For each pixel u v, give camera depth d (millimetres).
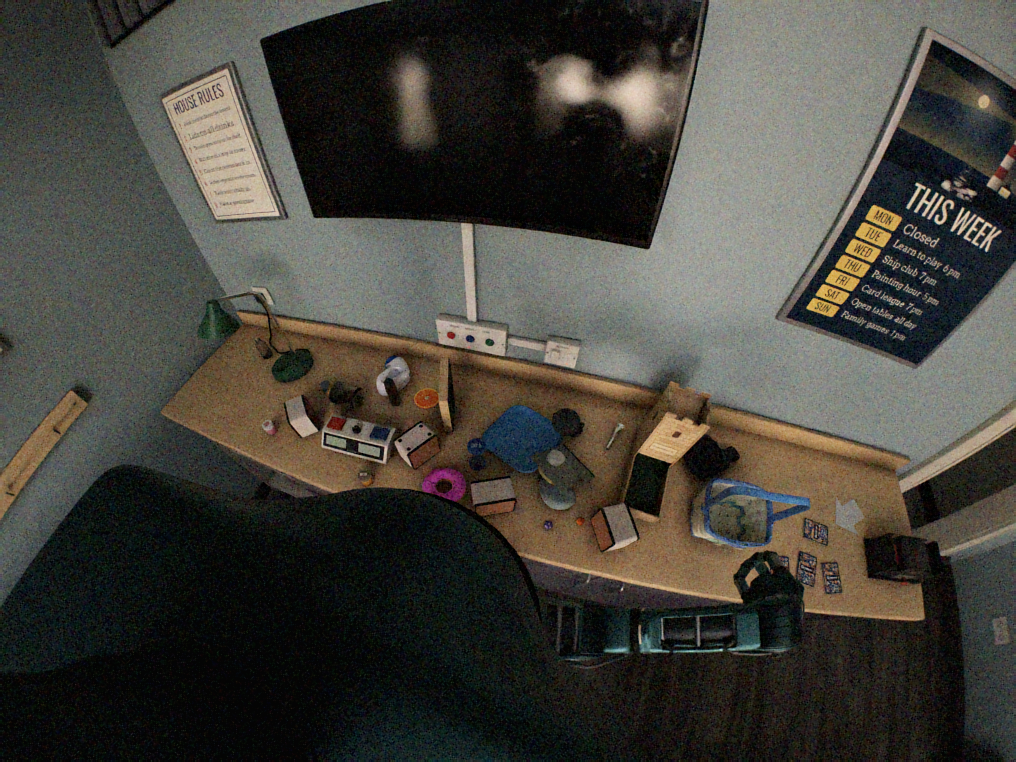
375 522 105
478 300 887
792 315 567
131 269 841
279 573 72
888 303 432
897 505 641
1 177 385
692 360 790
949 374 444
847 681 860
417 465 872
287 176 724
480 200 591
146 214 820
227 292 1234
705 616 340
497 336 920
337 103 490
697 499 720
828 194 375
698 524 662
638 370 887
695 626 333
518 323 906
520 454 886
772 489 752
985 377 383
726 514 726
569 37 321
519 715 54
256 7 376
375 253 862
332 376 1104
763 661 1048
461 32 351
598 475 835
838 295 483
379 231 799
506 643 82
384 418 986
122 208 737
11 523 574
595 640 373
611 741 54
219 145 663
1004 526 576
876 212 339
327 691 55
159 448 1104
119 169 674
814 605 545
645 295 703
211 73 496
